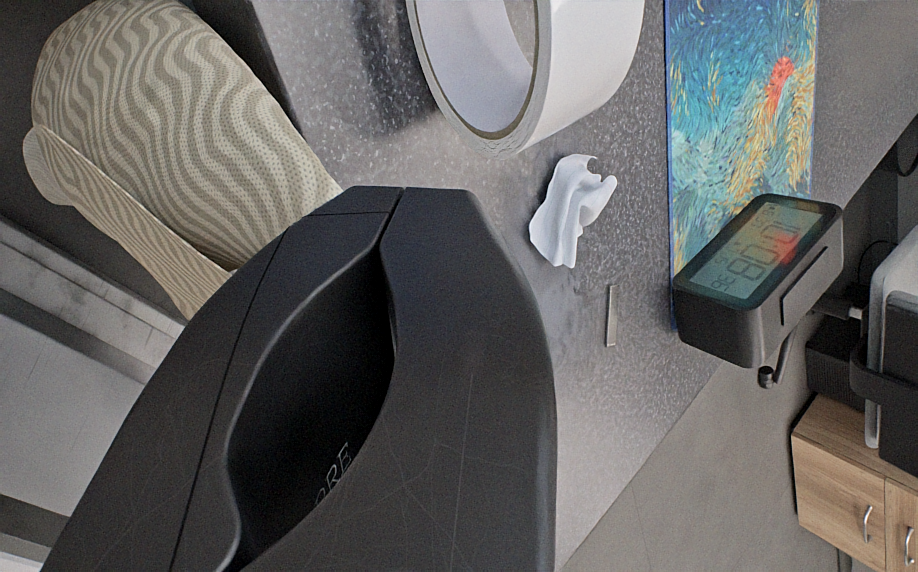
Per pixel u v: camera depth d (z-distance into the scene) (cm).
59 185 35.5
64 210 96.1
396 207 13.4
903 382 166.7
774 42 50.0
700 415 210.7
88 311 87.2
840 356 234.7
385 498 7.7
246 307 10.3
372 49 30.6
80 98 30.9
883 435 177.4
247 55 30.3
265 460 9.6
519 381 8.8
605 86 27.3
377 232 12.1
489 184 36.2
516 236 38.1
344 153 30.7
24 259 81.9
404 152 32.6
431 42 31.1
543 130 26.5
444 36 31.5
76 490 81.0
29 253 83.0
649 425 49.5
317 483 11.7
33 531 30.9
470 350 9.3
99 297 87.7
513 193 37.3
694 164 46.7
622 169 42.5
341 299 11.3
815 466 242.1
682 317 46.9
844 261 253.3
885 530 227.7
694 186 47.2
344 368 11.9
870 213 259.6
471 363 9.1
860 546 241.3
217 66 23.5
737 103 48.5
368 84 30.8
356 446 12.9
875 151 64.2
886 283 169.7
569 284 41.5
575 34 24.0
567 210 37.6
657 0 41.6
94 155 29.8
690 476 213.7
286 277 10.9
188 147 22.7
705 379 53.1
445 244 11.7
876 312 172.4
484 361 9.1
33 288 83.0
